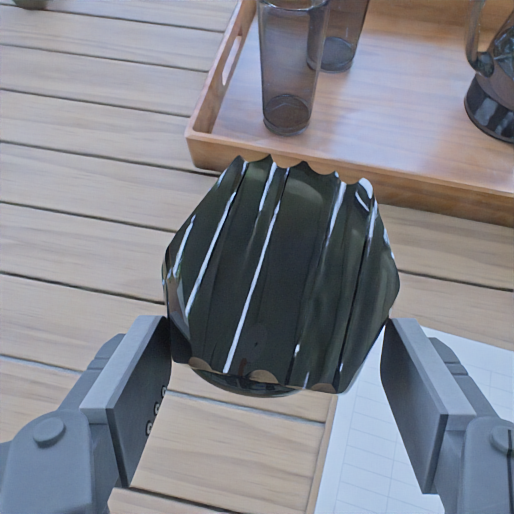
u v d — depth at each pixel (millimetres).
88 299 378
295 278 80
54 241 404
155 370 98
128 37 529
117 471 79
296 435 328
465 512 53
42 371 351
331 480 311
